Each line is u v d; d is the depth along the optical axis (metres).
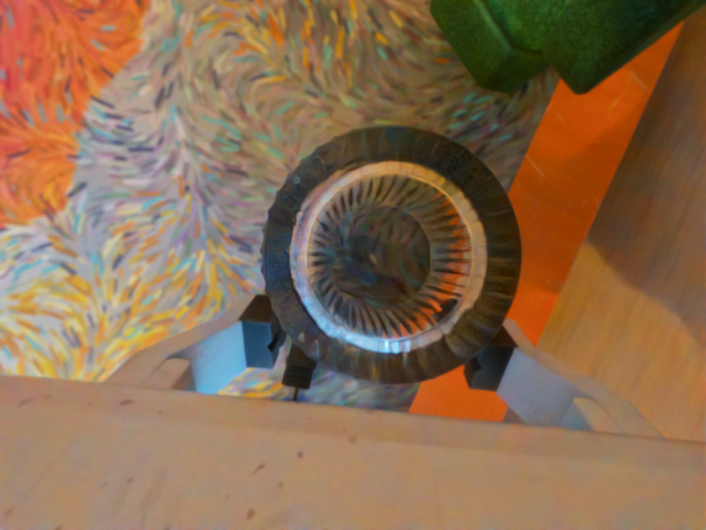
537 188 0.134
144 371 0.058
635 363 0.130
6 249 0.118
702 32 0.171
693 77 0.164
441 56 0.128
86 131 0.118
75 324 0.121
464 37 0.118
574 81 0.093
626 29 0.074
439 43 0.127
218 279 0.124
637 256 0.150
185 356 0.066
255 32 0.122
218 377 0.077
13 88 0.116
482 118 0.130
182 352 0.065
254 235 0.125
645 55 0.135
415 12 0.126
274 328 0.083
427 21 0.127
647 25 0.071
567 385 0.066
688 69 0.169
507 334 0.083
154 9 0.119
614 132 0.135
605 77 0.092
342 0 0.124
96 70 0.118
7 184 0.117
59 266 0.119
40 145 0.117
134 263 0.121
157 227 0.122
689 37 0.178
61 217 0.119
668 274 0.133
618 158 0.136
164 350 0.064
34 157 0.117
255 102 0.123
